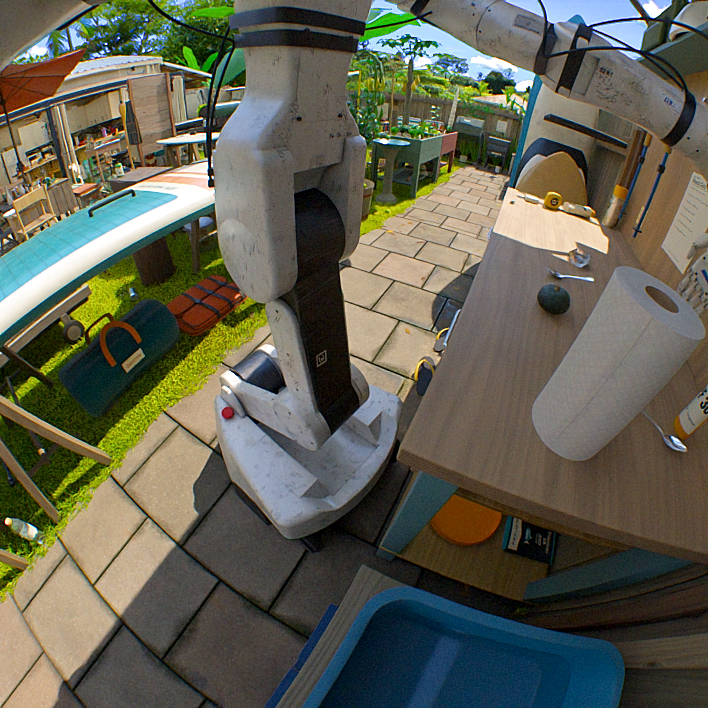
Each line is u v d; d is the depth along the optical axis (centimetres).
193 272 221.4
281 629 75.8
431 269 237.1
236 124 32.0
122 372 129.7
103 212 104.8
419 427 39.4
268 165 31.6
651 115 22.6
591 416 30.4
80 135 659.2
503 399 43.0
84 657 50.0
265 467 81.6
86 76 442.5
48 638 49.1
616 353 25.7
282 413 71.2
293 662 67.9
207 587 82.5
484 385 44.8
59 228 96.7
